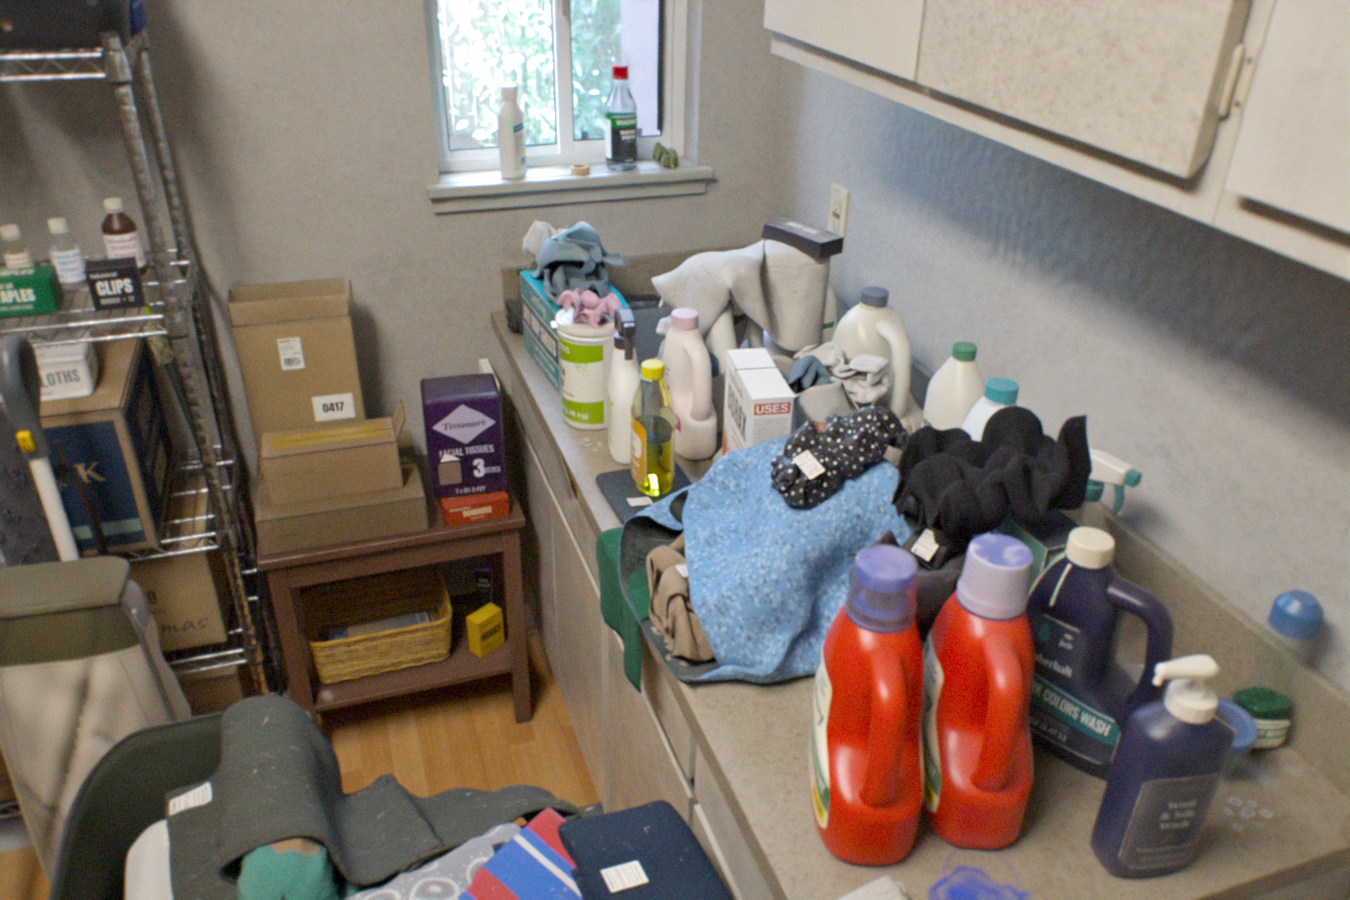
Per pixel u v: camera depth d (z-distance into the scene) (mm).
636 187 2296
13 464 1705
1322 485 1153
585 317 1764
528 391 2014
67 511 1822
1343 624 1153
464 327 2332
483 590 2507
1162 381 1354
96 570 1594
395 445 2087
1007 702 989
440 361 2352
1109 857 1048
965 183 1696
